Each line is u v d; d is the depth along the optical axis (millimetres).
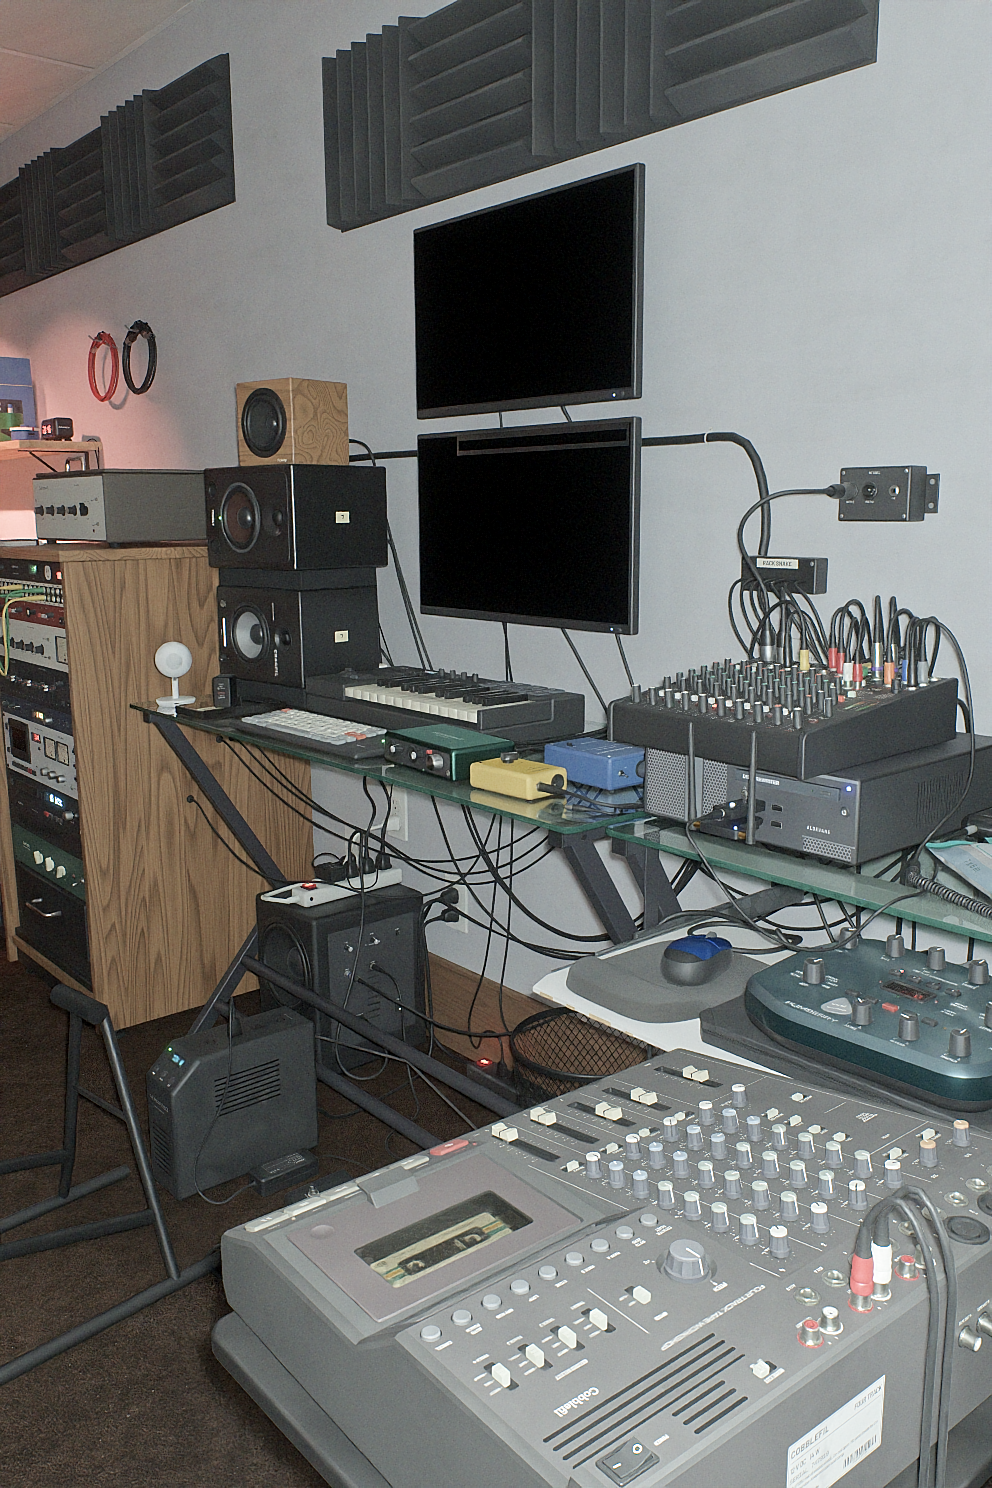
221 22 2687
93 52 3041
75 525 2571
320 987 2294
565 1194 765
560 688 2116
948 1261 568
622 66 1790
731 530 1785
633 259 1728
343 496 2169
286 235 2596
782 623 1473
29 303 3760
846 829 1192
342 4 2340
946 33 1442
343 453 2219
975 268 1453
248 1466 1411
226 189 2723
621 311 1757
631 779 1538
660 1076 943
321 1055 2319
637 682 1972
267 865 2446
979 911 1055
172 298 3032
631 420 1771
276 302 2662
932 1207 572
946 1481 626
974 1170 738
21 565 2576
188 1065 1931
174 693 2226
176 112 2802
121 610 2407
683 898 1956
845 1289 607
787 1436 544
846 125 1558
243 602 2252
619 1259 654
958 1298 629
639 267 1729
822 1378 556
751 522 1756
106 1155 2096
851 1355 569
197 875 2602
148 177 2930
